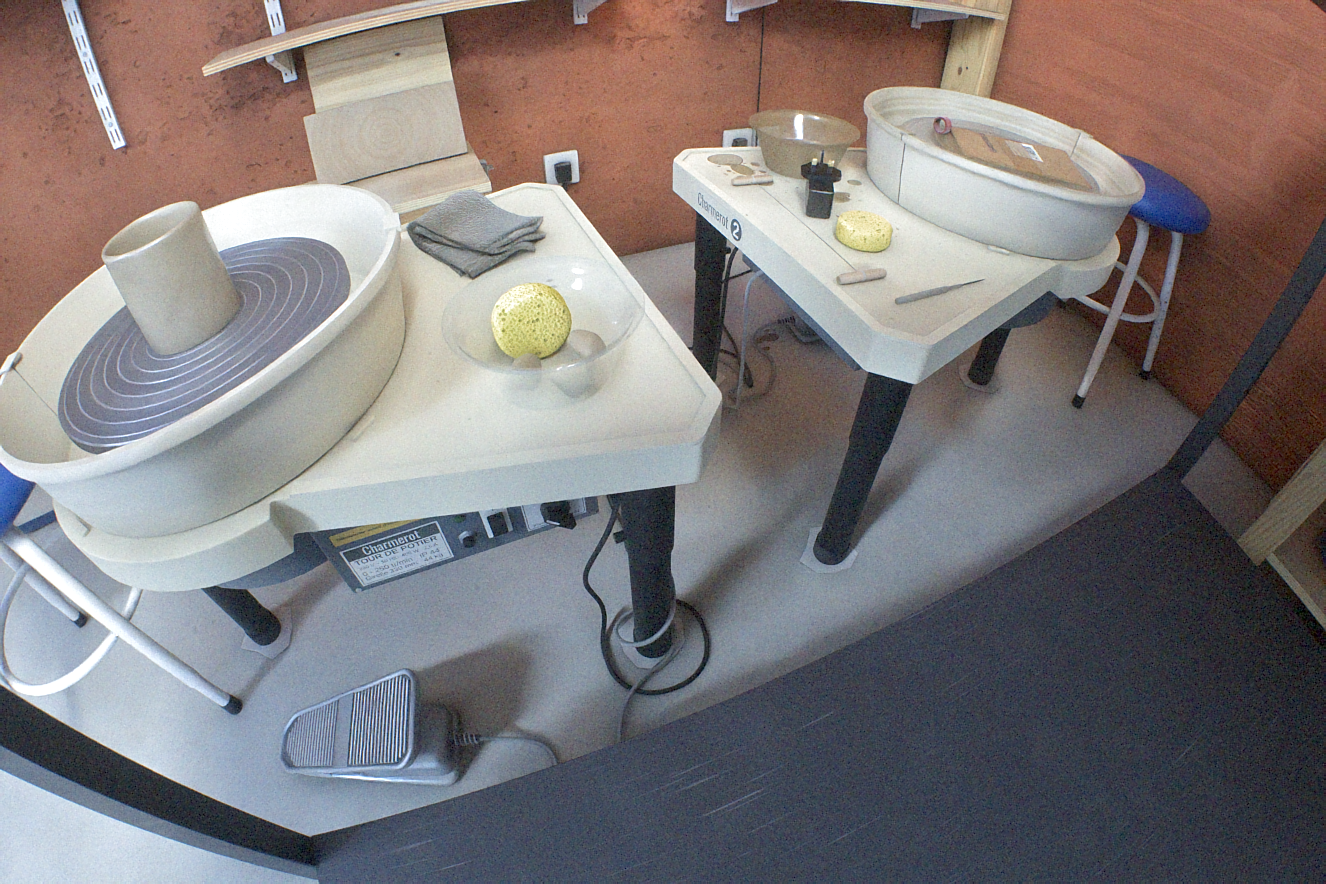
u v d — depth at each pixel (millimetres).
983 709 546
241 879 577
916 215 780
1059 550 674
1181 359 1189
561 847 468
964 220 723
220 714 730
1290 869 370
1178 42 892
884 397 668
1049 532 968
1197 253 1062
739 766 520
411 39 959
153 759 666
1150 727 512
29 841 531
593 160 1341
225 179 991
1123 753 497
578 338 522
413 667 808
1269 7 668
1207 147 942
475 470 457
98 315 523
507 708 774
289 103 955
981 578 652
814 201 736
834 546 893
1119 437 1130
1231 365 1062
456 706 773
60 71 672
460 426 493
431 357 556
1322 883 346
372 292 449
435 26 964
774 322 1311
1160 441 1124
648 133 1347
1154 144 1061
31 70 635
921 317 607
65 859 531
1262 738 478
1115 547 674
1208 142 934
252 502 430
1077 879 419
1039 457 1089
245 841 351
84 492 341
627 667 820
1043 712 538
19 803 565
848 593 898
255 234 631
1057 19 1143
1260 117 798
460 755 726
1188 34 862
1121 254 1261
